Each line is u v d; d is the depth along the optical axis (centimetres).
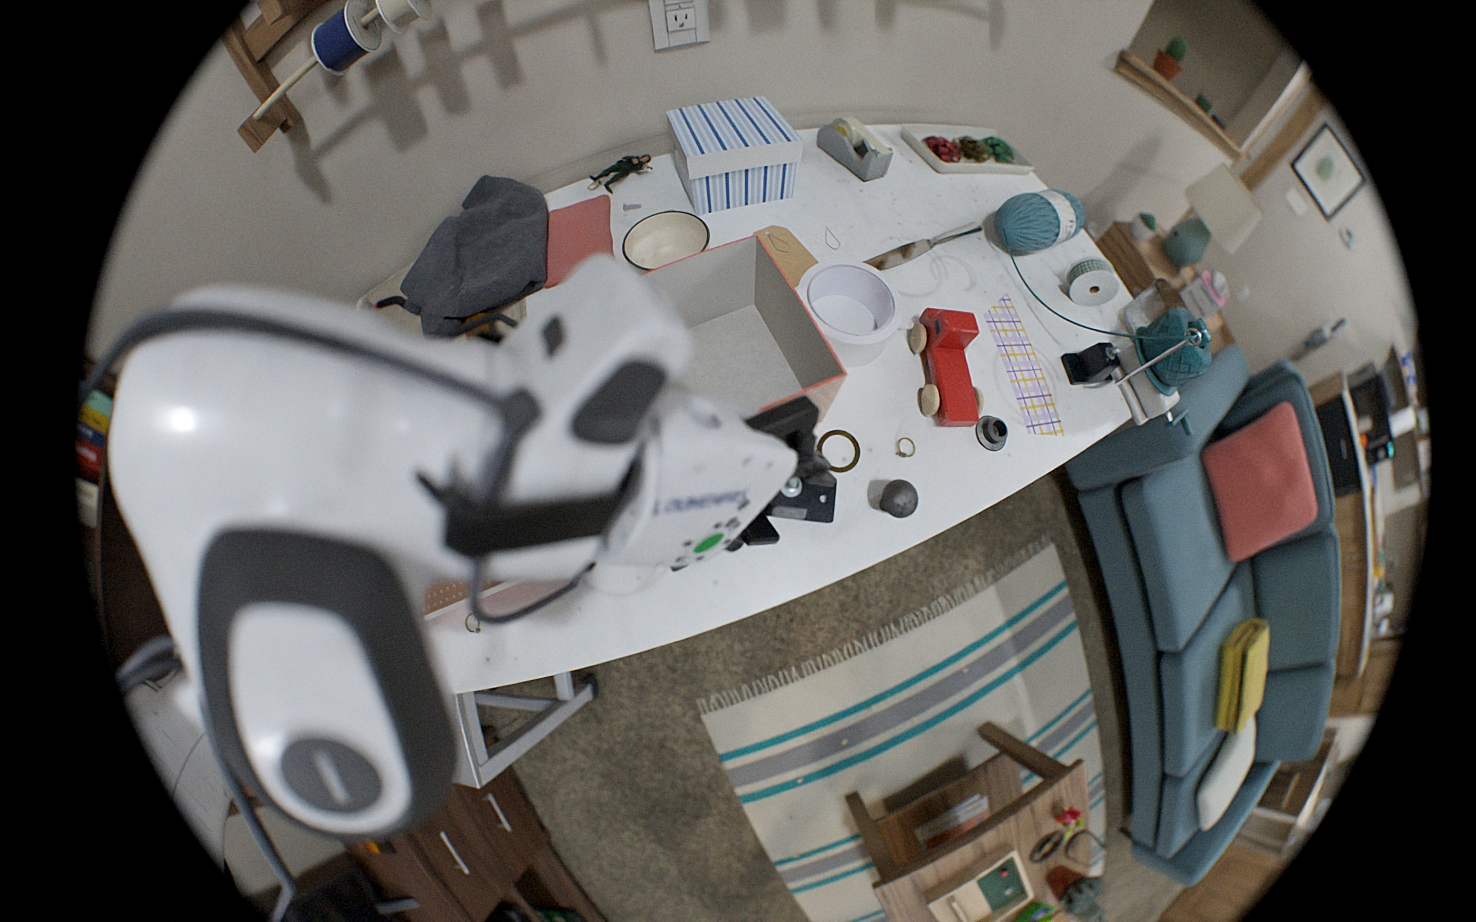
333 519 6.0
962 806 72.1
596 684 92.8
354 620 5.4
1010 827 46.9
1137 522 71.8
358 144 21.5
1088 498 91.5
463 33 17.9
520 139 35.1
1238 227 40.9
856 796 83.0
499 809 65.7
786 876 76.3
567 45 25.8
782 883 75.7
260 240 19.5
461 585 27.5
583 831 79.3
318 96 12.0
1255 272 95.2
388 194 30.5
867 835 64.7
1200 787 37.0
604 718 91.5
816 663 97.5
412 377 7.3
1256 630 44.3
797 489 28.0
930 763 87.7
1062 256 43.1
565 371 10.1
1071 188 75.9
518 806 73.0
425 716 6.6
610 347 9.6
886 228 42.0
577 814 81.2
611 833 79.9
